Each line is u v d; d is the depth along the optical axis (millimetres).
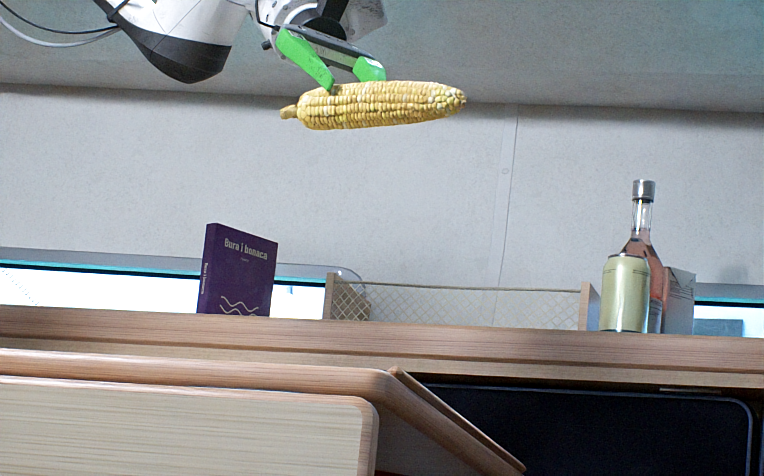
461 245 3273
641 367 2752
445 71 3212
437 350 2830
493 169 3303
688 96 3199
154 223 3390
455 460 2027
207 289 3006
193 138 3428
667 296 2983
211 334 2922
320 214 3342
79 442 1754
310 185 3362
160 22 2332
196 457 1723
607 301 2840
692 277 3016
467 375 2817
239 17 2339
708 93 3175
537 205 3267
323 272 3291
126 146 3442
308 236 3334
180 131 3436
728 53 3036
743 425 2725
